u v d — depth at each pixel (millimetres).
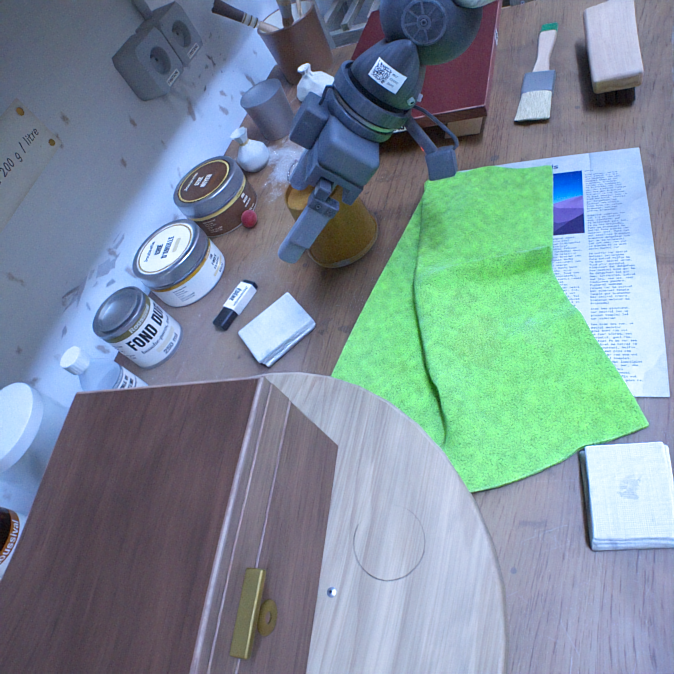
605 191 508
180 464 287
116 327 578
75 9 629
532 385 426
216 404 301
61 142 618
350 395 414
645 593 321
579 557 349
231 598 250
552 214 514
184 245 644
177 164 800
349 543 349
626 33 563
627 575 331
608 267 461
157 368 633
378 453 376
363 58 379
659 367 395
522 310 468
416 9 336
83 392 357
